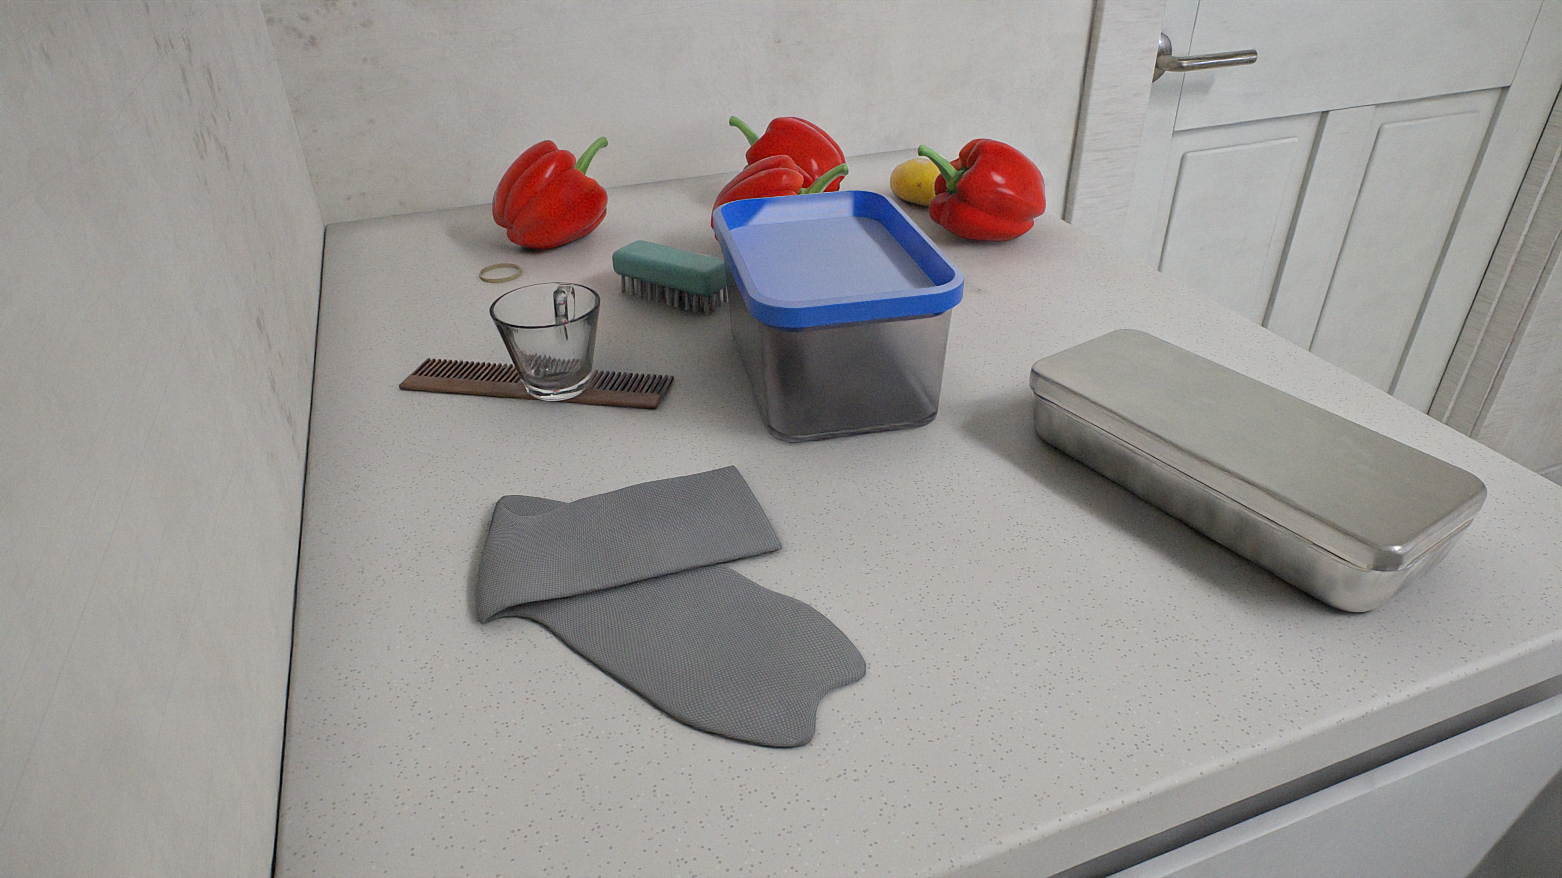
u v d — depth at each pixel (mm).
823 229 639
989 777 357
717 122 976
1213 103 1287
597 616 428
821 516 495
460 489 521
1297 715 379
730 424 574
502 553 450
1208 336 661
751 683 393
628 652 409
